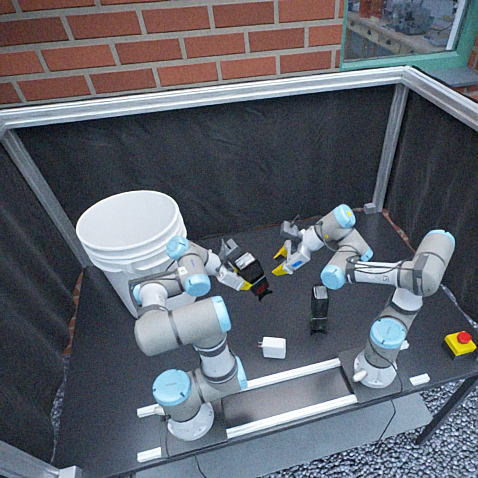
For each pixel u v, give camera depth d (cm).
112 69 113.5
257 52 121.4
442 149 113.7
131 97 103.2
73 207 126.5
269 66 125.6
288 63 126.6
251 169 135.1
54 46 105.4
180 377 80.4
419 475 162.2
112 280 106.0
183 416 83.5
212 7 109.0
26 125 99.3
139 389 104.1
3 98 111.2
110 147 115.2
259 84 108.6
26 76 108.8
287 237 92.5
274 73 127.8
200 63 119.1
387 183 150.9
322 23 120.4
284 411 98.9
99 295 130.0
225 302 126.6
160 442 90.9
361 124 133.6
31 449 83.9
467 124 95.2
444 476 161.7
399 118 129.5
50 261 118.7
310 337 115.8
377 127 135.1
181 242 83.7
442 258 73.6
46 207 118.2
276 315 122.2
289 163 137.2
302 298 127.3
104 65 112.2
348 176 150.0
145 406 100.4
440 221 123.9
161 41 111.7
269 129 124.0
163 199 111.1
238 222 149.8
